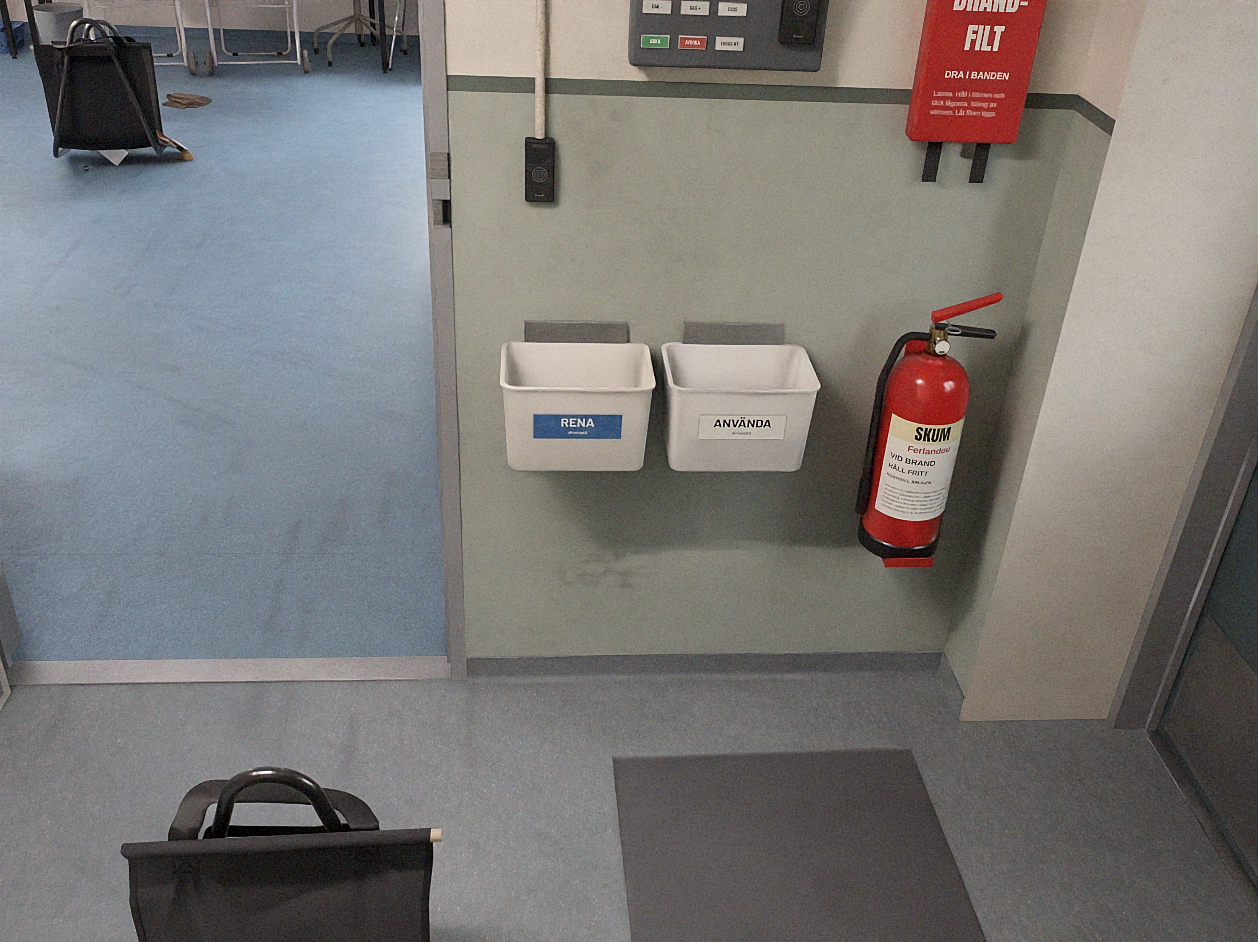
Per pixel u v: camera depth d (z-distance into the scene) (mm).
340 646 2585
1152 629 2345
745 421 2031
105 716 2373
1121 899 2118
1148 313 2009
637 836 2176
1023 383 2166
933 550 2239
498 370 2139
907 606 2503
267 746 2327
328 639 2602
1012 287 2130
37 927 1962
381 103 6150
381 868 1647
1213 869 2185
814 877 2118
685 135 1940
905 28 1878
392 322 3962
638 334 2123
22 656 2508
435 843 2148
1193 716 2346
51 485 3052
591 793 2266
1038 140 1990
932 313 2043
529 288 2061
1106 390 2083
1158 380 2080
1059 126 1980
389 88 6400
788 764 2347
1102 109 1871
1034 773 2367
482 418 2189
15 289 4034
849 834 2205
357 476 3159
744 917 2040
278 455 3227
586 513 2317
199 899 1641
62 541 2854
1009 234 2076
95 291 4052
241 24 7103
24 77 6230
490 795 2249
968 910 2075
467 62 1854
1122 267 1960
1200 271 1975
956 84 1890
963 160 1999
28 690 2424
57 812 2164
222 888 1634
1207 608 2301
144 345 3734
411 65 6837
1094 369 2059
